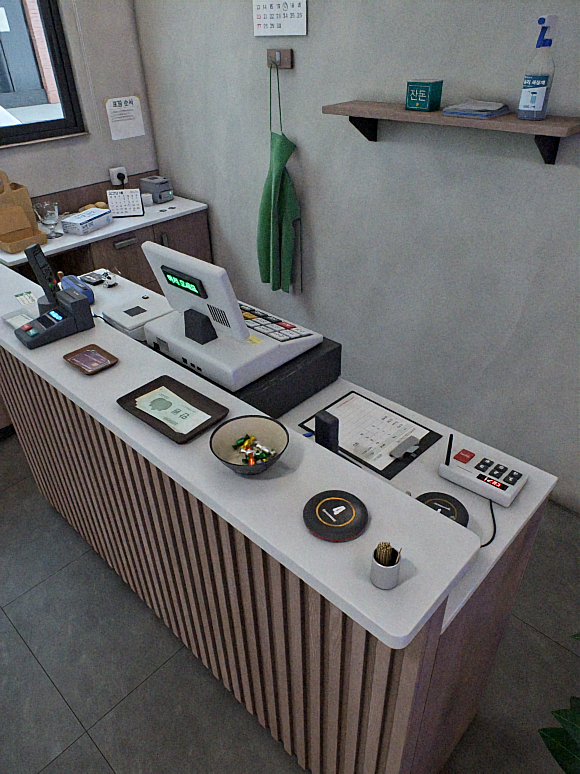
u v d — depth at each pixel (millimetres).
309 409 1354
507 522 1036
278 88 2329
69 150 2842
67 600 1981
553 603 1913
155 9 2707
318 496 865
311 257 2687
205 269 1125
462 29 1778
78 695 1699
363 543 805
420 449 1213
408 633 687
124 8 2780
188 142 2961
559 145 1726
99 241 2675
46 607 1959
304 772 1507
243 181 2793
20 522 2300
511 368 2180
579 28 1564
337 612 946
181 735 1594
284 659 1208
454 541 803
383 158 2179
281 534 824
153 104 3030
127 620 1907
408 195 2172
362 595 733
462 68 1829
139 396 1133
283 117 2440
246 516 856
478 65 1791
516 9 1651
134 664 1775
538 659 1749
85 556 2143
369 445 1228
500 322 2128
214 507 897
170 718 1634
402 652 877
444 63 1862
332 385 1439
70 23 2628
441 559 777
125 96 2949
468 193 1998
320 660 1083
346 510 840
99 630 1879
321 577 758
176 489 1225
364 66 2069
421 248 2233
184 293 1270
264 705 1462
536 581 1988
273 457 946
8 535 2243
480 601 1009
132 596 1987
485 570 949
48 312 1386
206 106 2748
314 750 1323
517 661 1746
